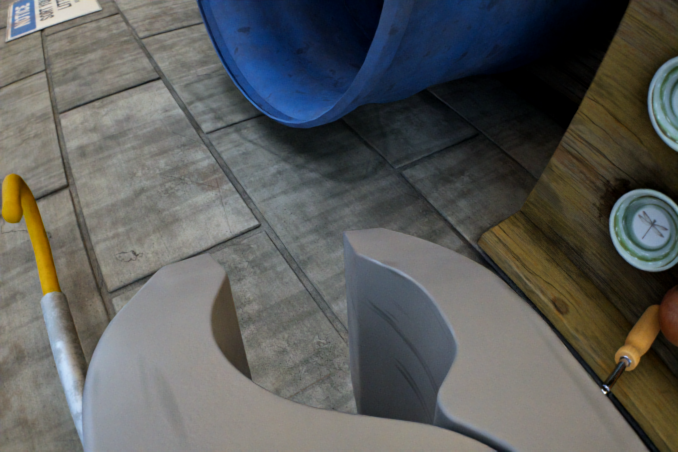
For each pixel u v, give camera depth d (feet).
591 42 2.212
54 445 1.138
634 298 1.400
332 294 1.642
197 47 2.836
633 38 1.047
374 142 2.271
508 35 1.516
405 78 1.481
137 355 0.209
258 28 2.333
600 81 1.223
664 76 0.973
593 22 1.849
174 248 1.708
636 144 1.195
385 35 1.101
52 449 1.127
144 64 2.647
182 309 0.257
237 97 2.439
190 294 0.281
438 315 0.230
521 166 2.313
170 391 0.182
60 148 2.058
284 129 2.270
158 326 0.238
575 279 1.567
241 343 0.336
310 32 2.457
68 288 1.526
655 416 1.185
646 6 0.957
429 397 0.260
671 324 1.073
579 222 1.533
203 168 2.024
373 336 0.339
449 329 0.212
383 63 1.210
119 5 3.381
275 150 2.151
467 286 0.248
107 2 3.442
